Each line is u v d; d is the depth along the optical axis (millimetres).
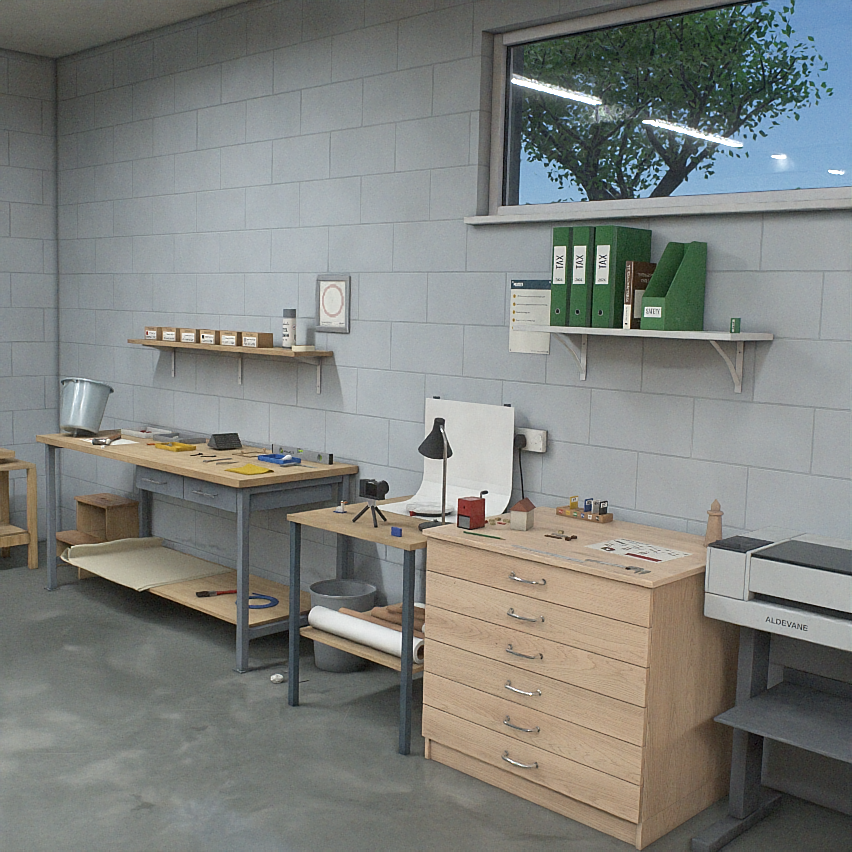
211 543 5994
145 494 6356
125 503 6385
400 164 4775
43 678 4586
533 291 4294
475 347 4532
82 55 6658
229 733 4060
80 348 6897
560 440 4250
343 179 5044
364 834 3311
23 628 5268
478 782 3698
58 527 7229
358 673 4763
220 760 3818
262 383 5576
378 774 3740
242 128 5562
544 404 4295
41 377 7038
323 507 5294
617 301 3754
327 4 5046
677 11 3859
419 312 4750
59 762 3760
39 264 6952
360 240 4988
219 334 5572
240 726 4130
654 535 3774
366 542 5089
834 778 3542
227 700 4396
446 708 3768
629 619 3208
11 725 4072
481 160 4474
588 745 3343
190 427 6068
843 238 3411
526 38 4335
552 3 4144
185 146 5933
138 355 6409
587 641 3321
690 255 3644
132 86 6276
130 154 6336
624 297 3677
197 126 5842
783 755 3665
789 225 3534
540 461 4327
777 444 3612
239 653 4734
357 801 3531
